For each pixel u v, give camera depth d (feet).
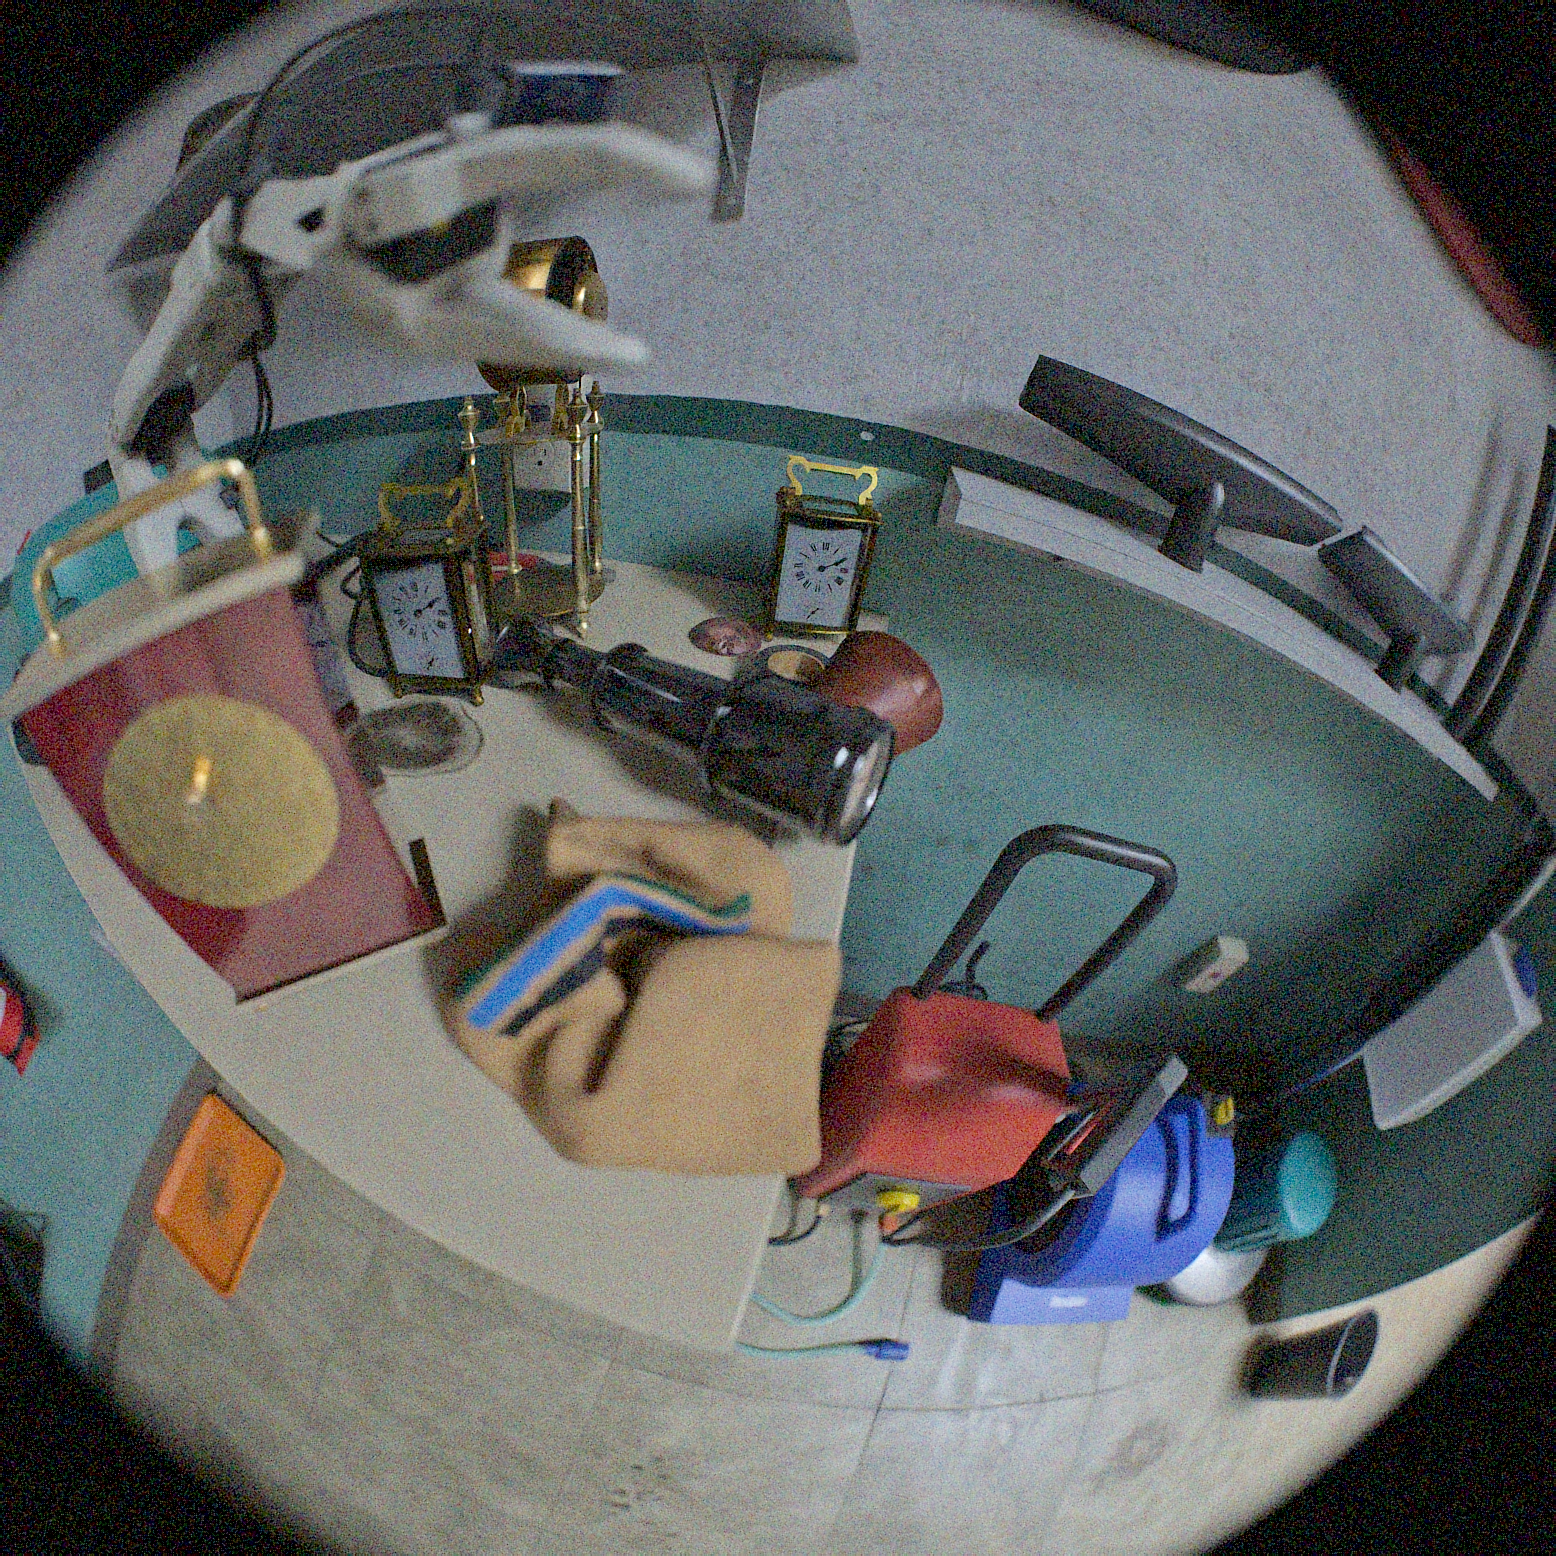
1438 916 1.561
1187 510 1.007
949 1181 1.811
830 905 0.896
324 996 0.638
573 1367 1.664
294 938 0.563
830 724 0.797
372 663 1.269
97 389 0.747
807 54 0.562
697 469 1.579
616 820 0.728
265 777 0.436
